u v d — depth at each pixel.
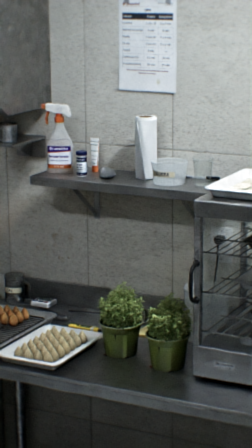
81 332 3.499
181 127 3.587
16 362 3.342
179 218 3.663
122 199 3.749
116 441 3.983
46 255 3.947
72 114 3.768
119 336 3.360
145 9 3.553
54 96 3.786
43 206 3.906
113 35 3.629
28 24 3.614
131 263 3.789
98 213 3.802
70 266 3.909
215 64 3.483
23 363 3.330
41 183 3.625
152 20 3.550
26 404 4.138
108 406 3.965
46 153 3.846
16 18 3.547
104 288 3.827
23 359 3.308
